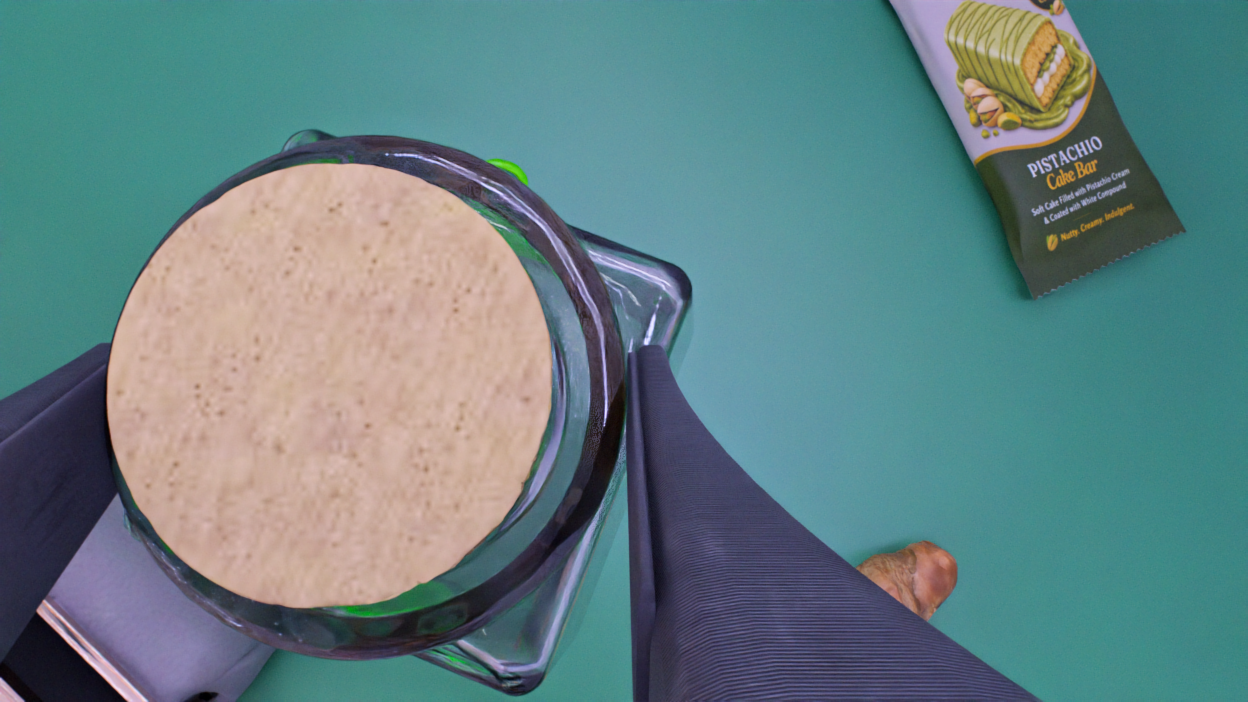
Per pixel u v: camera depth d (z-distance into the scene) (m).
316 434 0.098
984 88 0.453
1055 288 0.450
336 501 0.097
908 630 0.066
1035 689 0.443
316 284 0.100
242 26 0.471
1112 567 0.450
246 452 0.098
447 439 0.097
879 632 0.066
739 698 0.060
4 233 0.456
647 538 0.079
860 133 0.473
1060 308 0.465
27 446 0.097
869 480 0.452
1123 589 0.449
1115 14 0.484
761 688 0.061
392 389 0.098
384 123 0.467
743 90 0.474
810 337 0.460
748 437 0.453
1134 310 0.466
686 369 0.457
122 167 0.461
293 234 0.100
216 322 0.100
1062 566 0.450
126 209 0.459
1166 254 0.470
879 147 0.473
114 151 0.462
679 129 0.471
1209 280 0.469
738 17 0.479
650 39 0.476
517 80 0.472
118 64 0.467
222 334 0.099
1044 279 0.451
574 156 0.468
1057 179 0.447
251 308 0.100
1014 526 0.452
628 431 0.107
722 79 0.475
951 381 0.459
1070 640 0.446
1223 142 0.478
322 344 0.099
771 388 0.456
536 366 0.098
